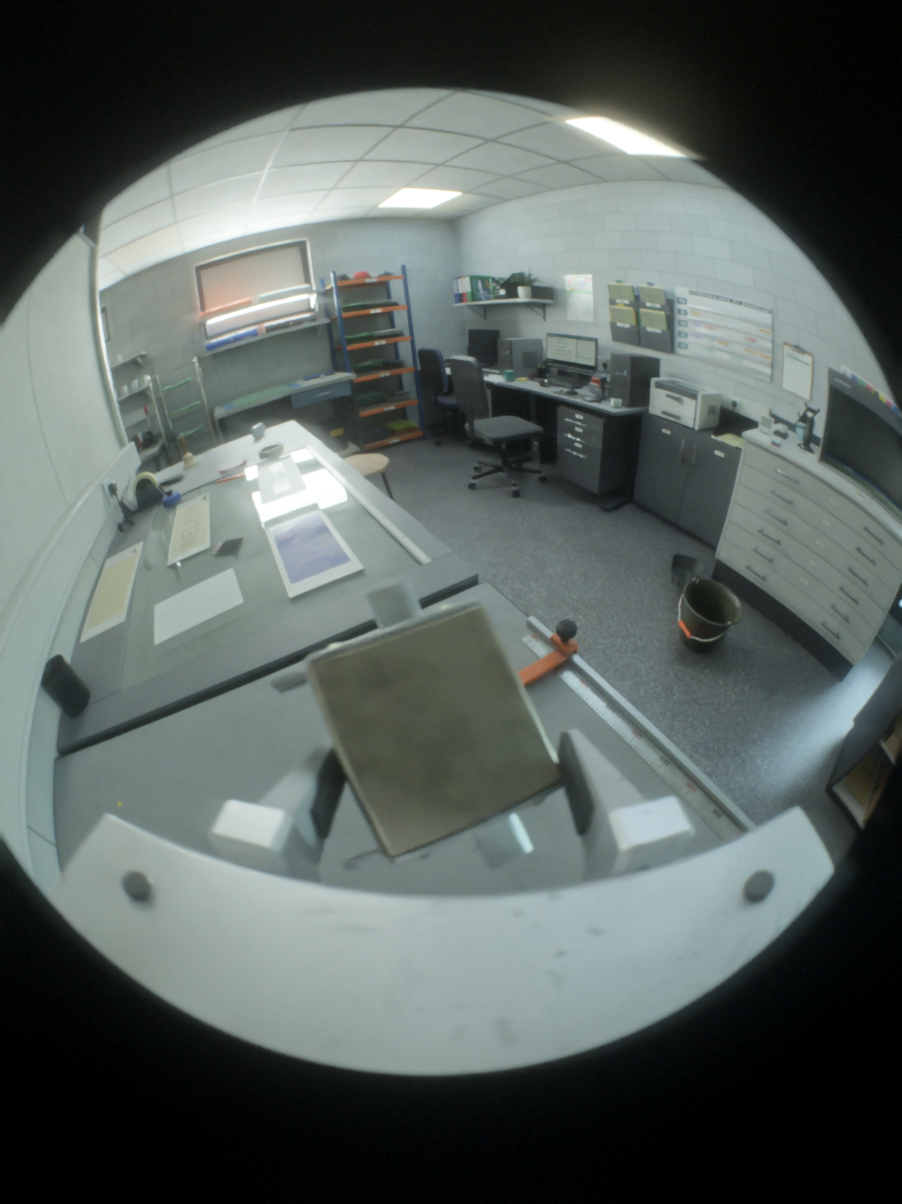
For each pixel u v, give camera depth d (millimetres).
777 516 1317
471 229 2909
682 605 1749
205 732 447
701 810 294
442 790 74
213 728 453
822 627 1180
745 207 640
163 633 615
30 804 243
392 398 3737
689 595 1551
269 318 3011
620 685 1452
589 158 1057
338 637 588
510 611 583
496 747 80
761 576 1481
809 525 1148
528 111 566
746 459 1376
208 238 1938
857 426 926
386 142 1032
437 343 3915
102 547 930
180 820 339
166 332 2478
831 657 1156
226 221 1718
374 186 1795
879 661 1030
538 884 278
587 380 2882
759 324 1277
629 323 2145
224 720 464
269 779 395
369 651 86
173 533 951
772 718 1125
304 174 1305
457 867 305
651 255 1654
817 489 1044
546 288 2587
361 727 78
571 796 76
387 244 2961
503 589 2007
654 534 2271
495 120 738
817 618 1206
